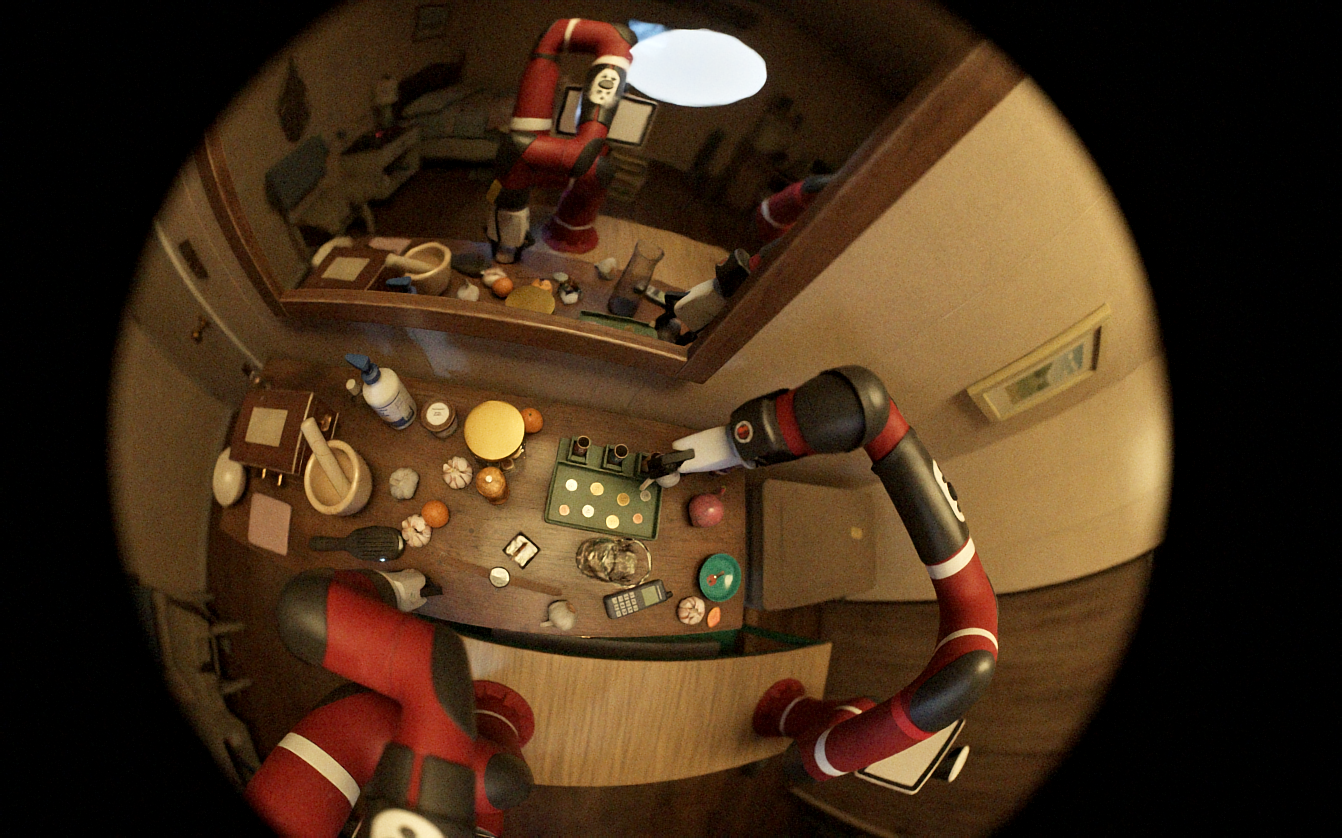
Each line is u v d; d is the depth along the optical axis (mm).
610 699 580
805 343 433
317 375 468
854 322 369
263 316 305
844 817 649
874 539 1019
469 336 463
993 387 379
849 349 426
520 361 535
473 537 512
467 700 170
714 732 610
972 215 150
